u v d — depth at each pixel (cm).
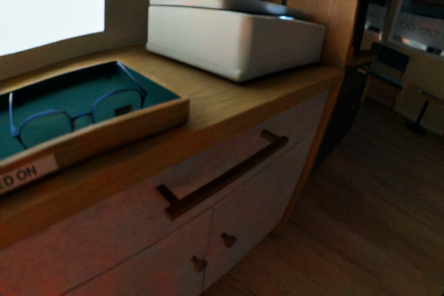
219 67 33.9
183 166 28.5
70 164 15.9
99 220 22.2
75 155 15.9
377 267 79.9
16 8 27.0
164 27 38.9
